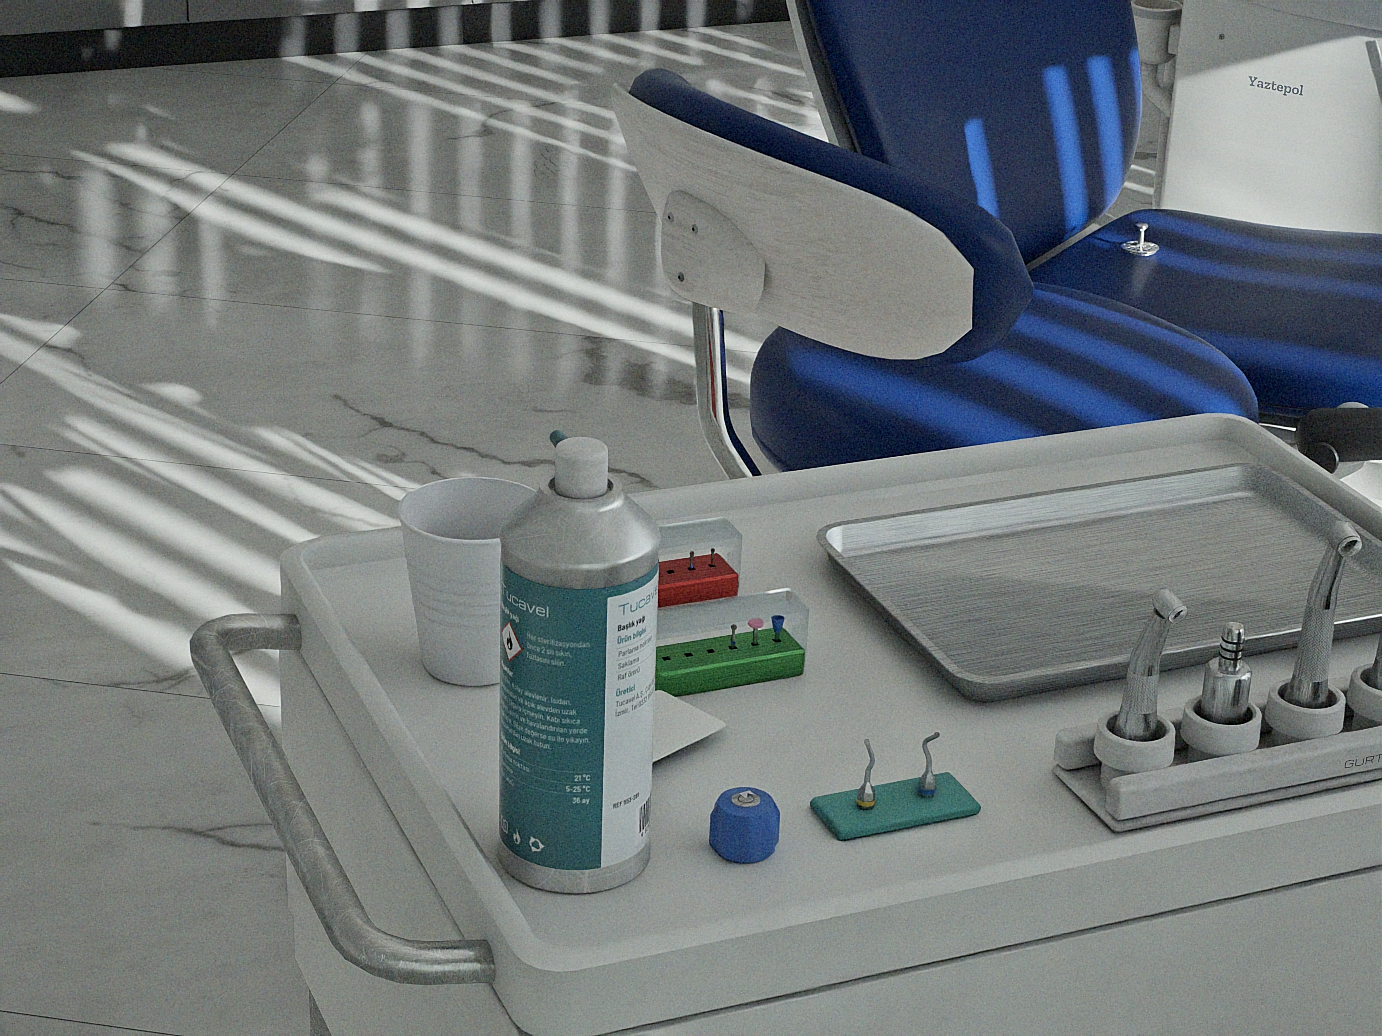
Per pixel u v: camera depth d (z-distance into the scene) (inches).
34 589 125.73
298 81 205.12
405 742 45.80
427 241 172.53
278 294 162.73
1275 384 101.44
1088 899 43.62
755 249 78.94
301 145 190.30
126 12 202.42
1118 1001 44.88
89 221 173.77
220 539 131.34
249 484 137.36
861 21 104.01
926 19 108.26
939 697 49.39
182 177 182.75
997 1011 43.87
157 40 206.64
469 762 46.64
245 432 143.42
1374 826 45.54
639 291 165.44
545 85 206.51
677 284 80.81
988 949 43.26
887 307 77.44
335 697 49.32
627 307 162.80
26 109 195.93
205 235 172.08
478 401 148.48
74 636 121.61
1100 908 43.81
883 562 54.41
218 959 98.92
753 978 41.51
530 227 175.77
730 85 208.33
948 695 49.47
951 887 42.41
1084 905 43.64
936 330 77.48
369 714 47.01
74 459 139.43
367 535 53.22
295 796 44.79
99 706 115.83
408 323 159.04
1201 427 60.24
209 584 126.85
